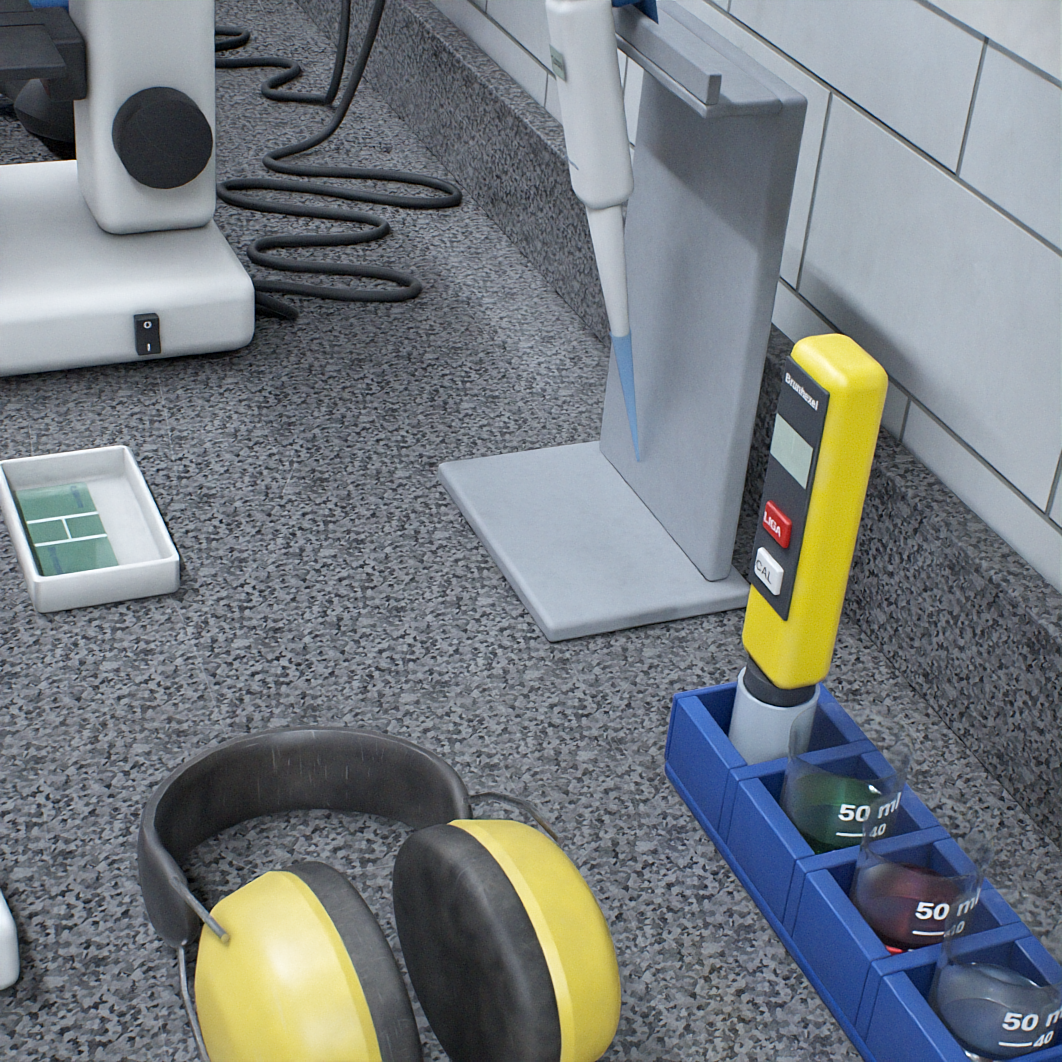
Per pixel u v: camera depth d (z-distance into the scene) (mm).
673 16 809
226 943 570
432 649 816
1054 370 735
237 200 1172
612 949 588
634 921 690
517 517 889
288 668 796
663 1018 652
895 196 817
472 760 757
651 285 864
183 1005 639
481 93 1174
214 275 984
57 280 964
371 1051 545
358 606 837
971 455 793
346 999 547
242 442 944
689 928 689
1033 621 733
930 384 813
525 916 576
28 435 933
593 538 880
